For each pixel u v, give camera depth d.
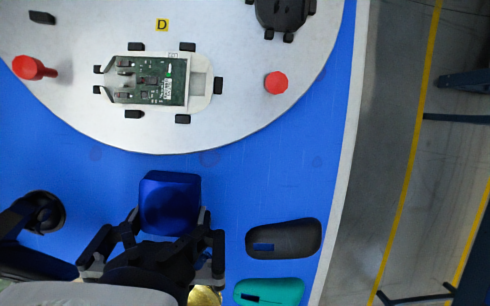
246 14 0.223
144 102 0.218
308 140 0.295
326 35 0.238
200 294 0.227
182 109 0.224
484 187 1.497
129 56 0.209
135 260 0.181
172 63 0.214
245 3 0.219
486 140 1.407
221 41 0.226
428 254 1.557
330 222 0.328
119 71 0.208
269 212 0.309
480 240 0.941
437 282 1.646
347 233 1.388
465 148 1.395
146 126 0.234
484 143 1.410
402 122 1.279
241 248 0.315
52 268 0.191
